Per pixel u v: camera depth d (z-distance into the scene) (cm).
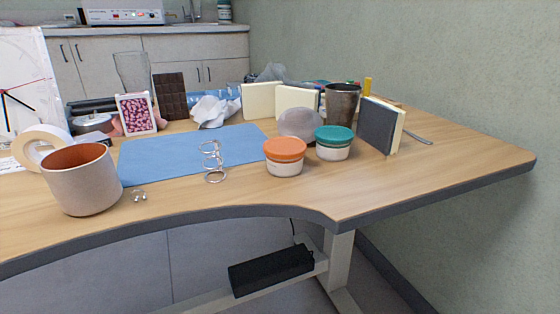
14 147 46.3
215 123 68.1
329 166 52.2
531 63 59.7
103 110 75.6
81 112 73.4
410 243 102.7
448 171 50.7
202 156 55.1
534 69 59.4
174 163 52.6
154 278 120.0
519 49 61.2
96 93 204.8
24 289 115.1
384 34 95.9
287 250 98.0
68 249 36.0
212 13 264.0
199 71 226.5
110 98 80.7
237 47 230.3
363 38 105.8
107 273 122.2
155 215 39.7
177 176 48.5
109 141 58.7
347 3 110.6
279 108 71.1
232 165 52.0
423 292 101.2
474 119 73.0
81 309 107.5
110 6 191.8
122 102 60.4
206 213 41.6
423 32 82.1
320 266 101.4
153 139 62.1
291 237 141.7
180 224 41.3
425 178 48.6
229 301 89.9
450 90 77.6
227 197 43.5
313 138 58.0
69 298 111.6
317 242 138.7
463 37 71.8
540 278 65.6
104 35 192.3
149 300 110.9
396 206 42.7
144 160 53.6
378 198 43.4
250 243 138.0
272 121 72.8
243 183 47.0
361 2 103.3
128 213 40.1
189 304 85.9
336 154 52.7
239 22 247.2
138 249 134.3
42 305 108.9
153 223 39.7
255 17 208.1
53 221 38.5
